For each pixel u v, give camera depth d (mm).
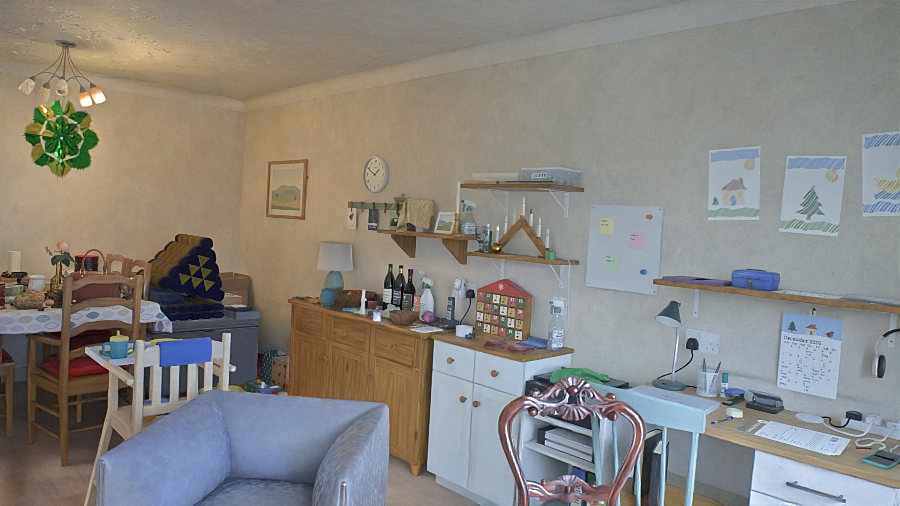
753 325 2458
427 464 3253
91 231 4871
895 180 2111
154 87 5087
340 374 3809
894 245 2114
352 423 2166
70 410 4011
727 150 2538
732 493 2504
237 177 5699
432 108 3845
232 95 5385
